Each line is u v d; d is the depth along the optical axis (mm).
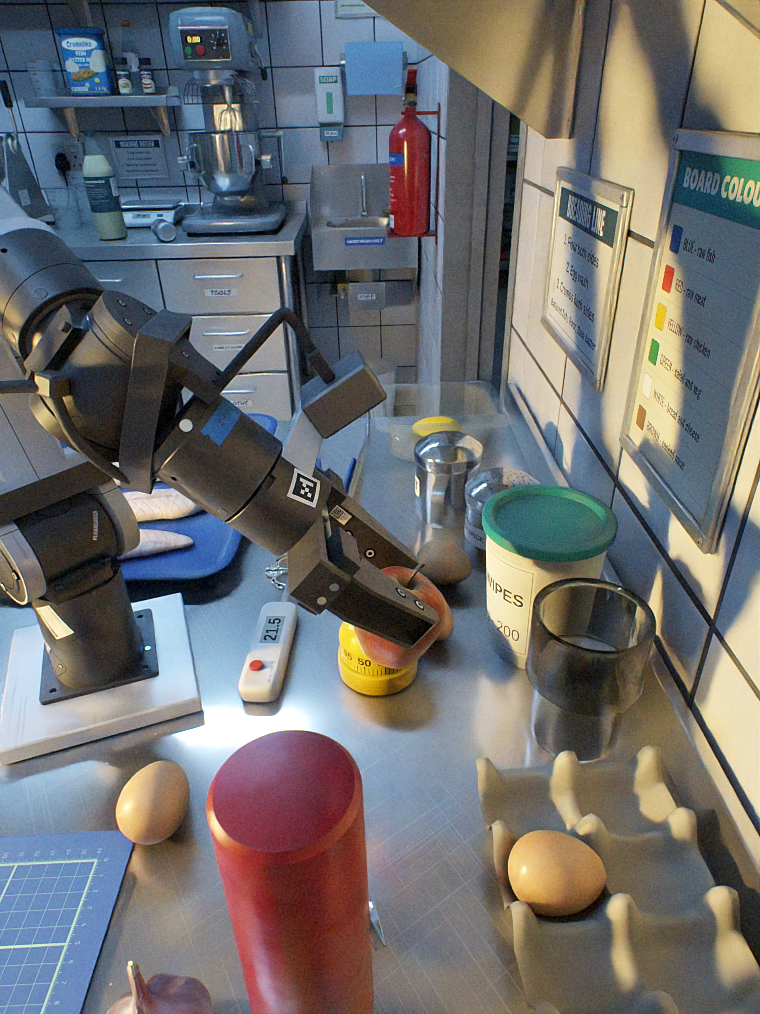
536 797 467
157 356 334
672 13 493
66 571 499
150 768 457
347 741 523
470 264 1930
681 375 479
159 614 633
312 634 628
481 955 392
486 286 1970
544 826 455
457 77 1710
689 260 463
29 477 490
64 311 346
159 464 364
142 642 595
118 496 522
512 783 466
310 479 391
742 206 398
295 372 2653
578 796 460
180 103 2763
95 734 526
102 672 547
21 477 487
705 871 410
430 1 679
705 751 448
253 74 2718
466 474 746
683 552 495
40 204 2702
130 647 561
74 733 519
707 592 462
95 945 401
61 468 505
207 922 412
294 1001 267
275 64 2703
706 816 438
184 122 2797
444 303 1992
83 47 2530
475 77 711
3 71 2704
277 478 378
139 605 645
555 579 523
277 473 379
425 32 691
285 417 2733
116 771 505
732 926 379
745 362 391
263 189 2716
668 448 503
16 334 353
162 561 730
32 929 409
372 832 458
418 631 414
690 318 463
